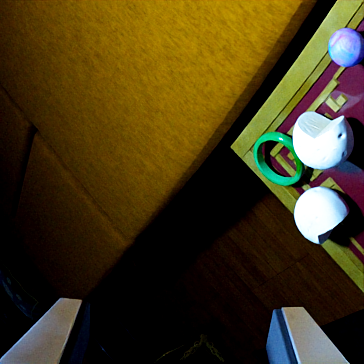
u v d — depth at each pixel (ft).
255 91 2.566
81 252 5.067
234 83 2.546
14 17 4.228
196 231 5.788
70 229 5.047
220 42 2.507
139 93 3.236
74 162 4.393
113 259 4.582
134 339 7.473
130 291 7.927
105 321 7.658
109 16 3.176
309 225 1.579
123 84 3.343
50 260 5.973
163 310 7.251
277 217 4.575
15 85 4.761
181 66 2.815
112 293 7.972
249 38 2.343
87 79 3.681
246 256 5.174
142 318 7.891
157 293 7.192
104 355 7.238
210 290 5.998
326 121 1.518
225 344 6.166
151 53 2.984
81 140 4.120
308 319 0.303
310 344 0.274
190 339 6.254
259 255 4.986
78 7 3.415
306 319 0.303
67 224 5.057
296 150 1.541
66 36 3.681
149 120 3.261
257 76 2.461
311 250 4.318
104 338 7.460
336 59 1.312
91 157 4.097
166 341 7.596
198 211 5.613
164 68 2.941
